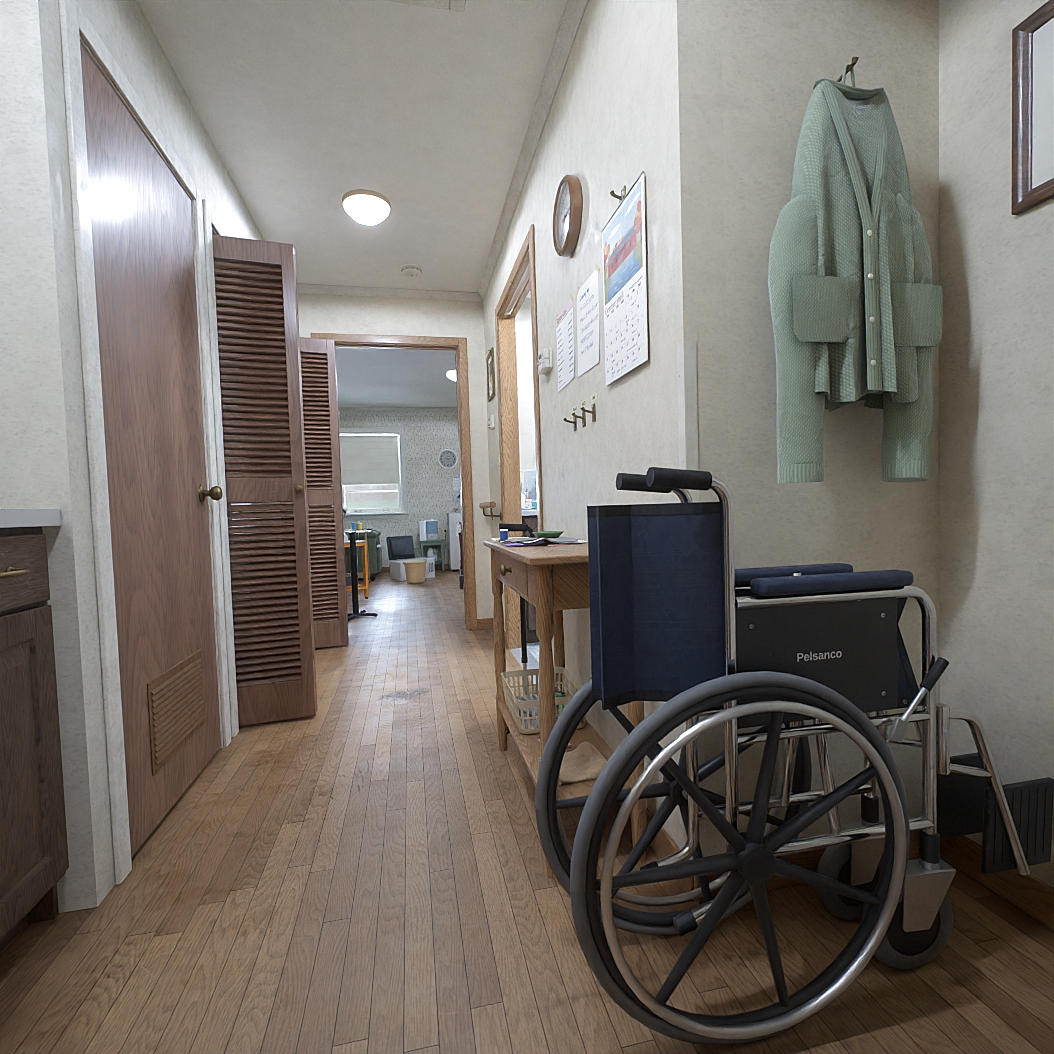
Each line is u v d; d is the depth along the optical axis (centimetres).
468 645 358.7
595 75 160.8
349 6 168.2
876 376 110.6
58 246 121.3
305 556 235.2
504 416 338.9
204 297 206.5
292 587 233.7
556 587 129.0
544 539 161.1
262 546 229.5
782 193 120.3
